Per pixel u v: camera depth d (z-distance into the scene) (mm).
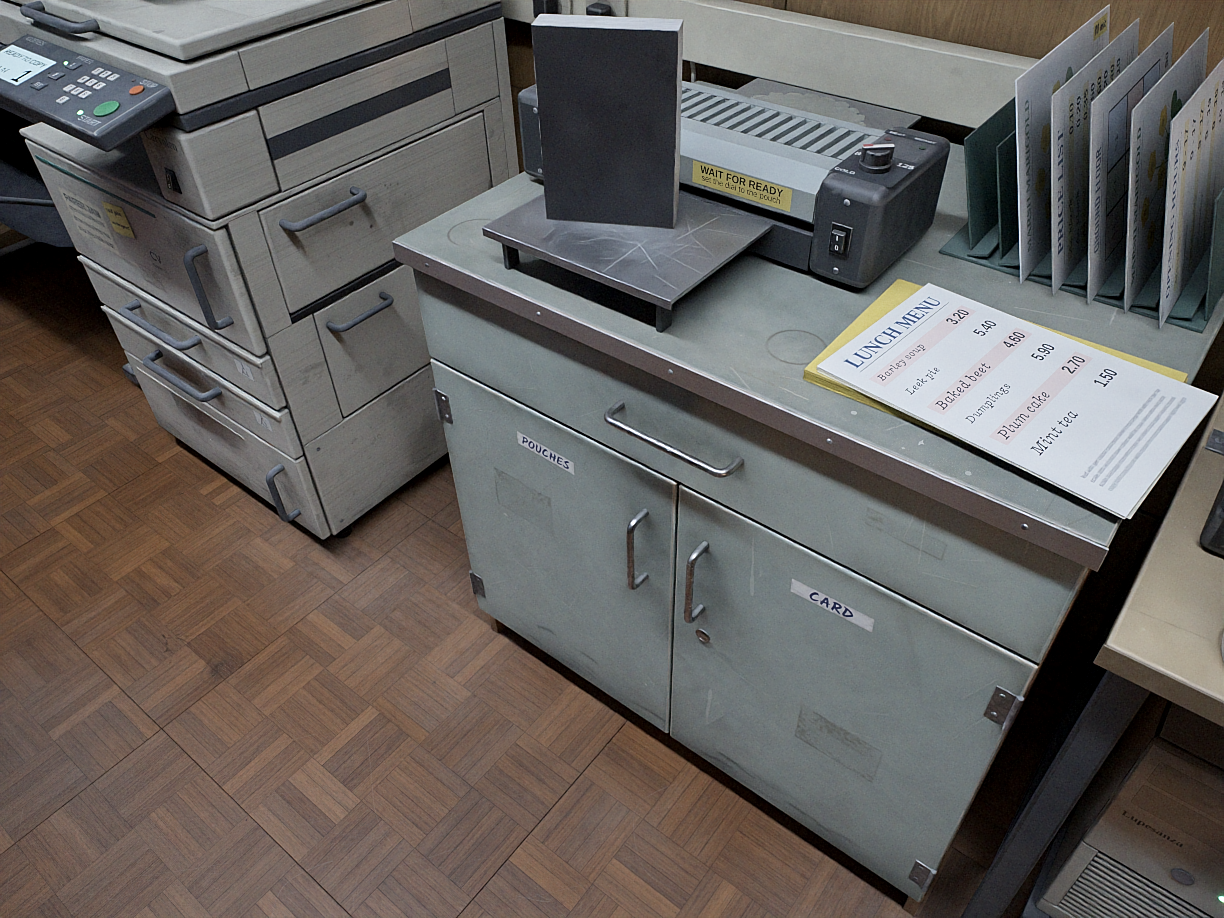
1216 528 777
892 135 1015
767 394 867
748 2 1390
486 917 1300
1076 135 940
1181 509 839
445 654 1641
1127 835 1006
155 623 1708
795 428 856
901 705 1010
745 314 971
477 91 1613
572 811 1415
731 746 1307
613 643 1362
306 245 1458
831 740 1136
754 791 1338
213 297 1456
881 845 1198
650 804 1421
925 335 909
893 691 1006
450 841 1384
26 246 2697
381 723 1538
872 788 1138
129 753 1506
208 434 1859
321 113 1382
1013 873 1042
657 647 1285
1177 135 838
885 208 923
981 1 1187
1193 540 810
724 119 1079
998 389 842
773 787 1296
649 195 987
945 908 1295
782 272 1034
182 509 1935
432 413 1874
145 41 1226
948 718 972
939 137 1008
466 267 1058
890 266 1039
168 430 2024
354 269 1556
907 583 899
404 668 1621
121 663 1642
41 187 2233
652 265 950
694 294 1003
